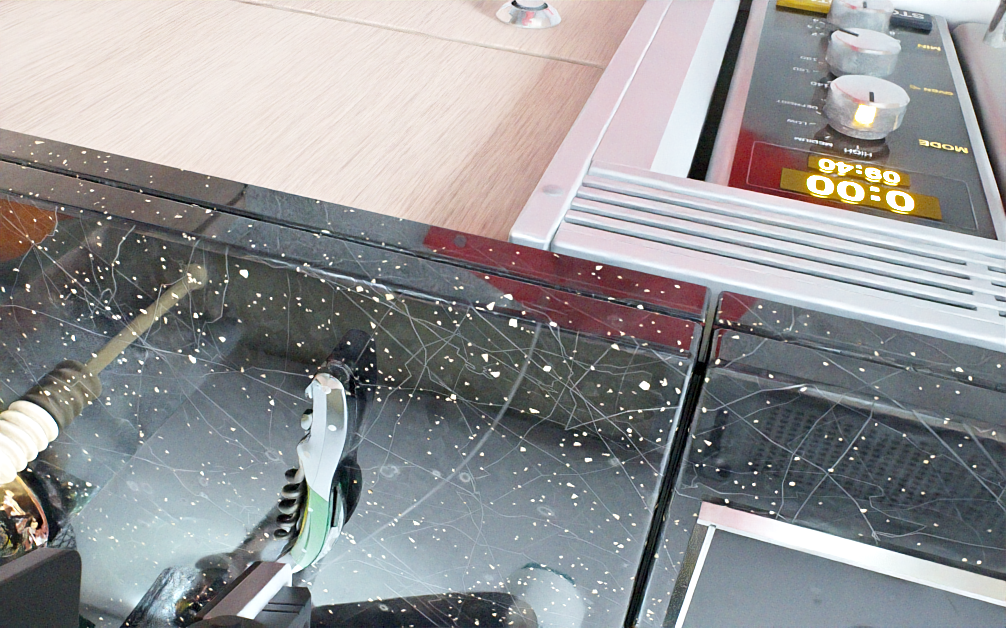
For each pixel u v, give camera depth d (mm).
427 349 251
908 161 360
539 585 303
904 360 233
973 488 224
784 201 297
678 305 245
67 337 296
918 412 216
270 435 296
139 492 342
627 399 240
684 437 246
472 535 297
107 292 276
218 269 256
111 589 399
